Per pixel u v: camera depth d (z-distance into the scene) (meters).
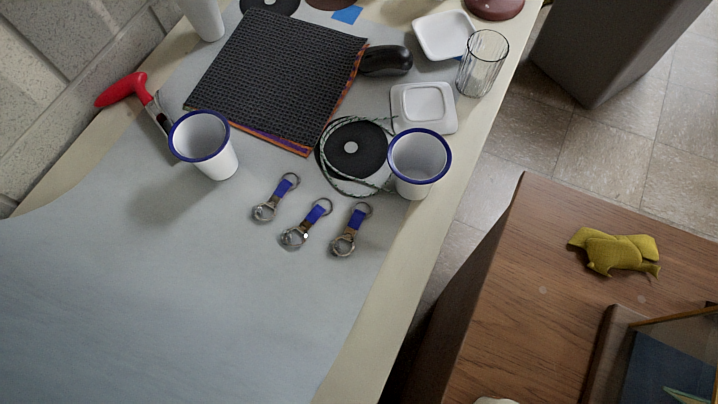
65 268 0.514
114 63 0.727
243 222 0.624
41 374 0.228
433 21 0.765
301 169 0.658
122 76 0.753
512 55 0.741
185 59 0.760
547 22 1.492
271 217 0.619
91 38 0.670
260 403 0.408
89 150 0.687
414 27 0.748
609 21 1.293
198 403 0.323
